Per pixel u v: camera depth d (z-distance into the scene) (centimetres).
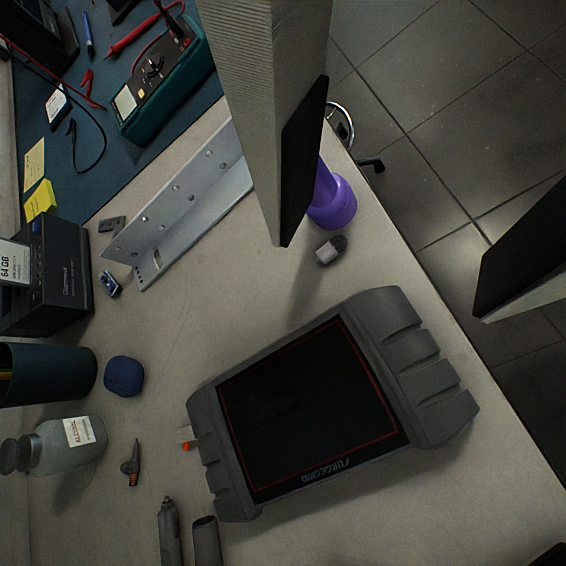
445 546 21.7
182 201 38.5
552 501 19.7
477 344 98.9
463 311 102.5
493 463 21.4
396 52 132.2
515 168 103.4
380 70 134.2
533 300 5.8
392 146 125.0
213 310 35.5
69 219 54.1
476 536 21.1
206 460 27.7
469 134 112.2
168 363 37.2
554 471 19.9
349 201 27.6
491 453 21.6
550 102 102.4
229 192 37.2
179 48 41.6
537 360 91.3
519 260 6.0
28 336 46.9
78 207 53.5
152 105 43.5
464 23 120.9
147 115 44.2
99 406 41.5
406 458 23.9
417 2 132.1
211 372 34.0
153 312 40.1
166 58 42.6
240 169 37.0
